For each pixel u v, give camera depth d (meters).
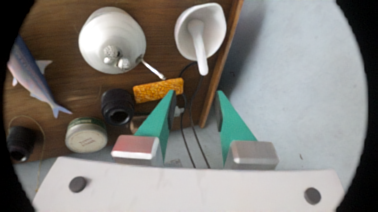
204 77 0.430
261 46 0.419
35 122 0.313
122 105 0.316
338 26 0.241
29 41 0.217
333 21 0.248
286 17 0.337
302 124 0.348
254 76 0.461
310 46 0.303
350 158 0.254
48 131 0.342
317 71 0.299
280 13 0.348
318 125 0.314
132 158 0.066
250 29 0.441
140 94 0.361
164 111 0.097
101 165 0.057
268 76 0.416
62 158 0.059
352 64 0.234
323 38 0.275
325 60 0.280
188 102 0.471
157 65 0.350
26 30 0.204
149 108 0.425
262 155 0.064
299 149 0.362
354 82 0.236
